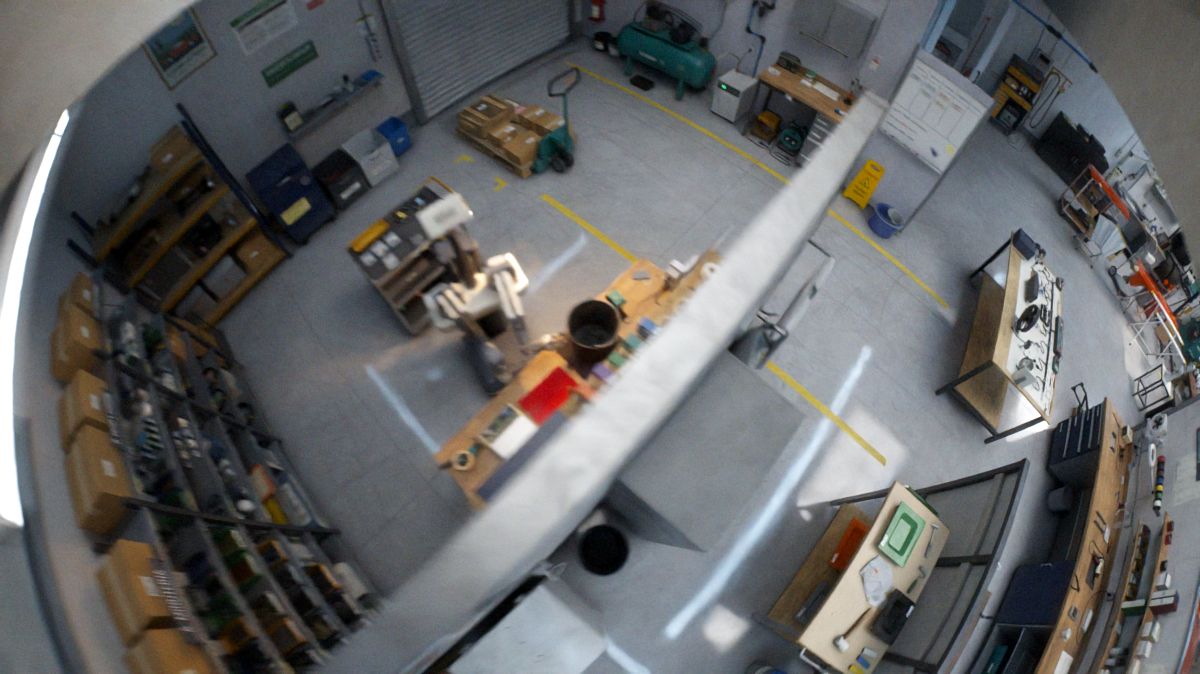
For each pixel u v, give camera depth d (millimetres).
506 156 4356
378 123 4474
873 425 3161
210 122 2828
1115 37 767
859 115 1284
